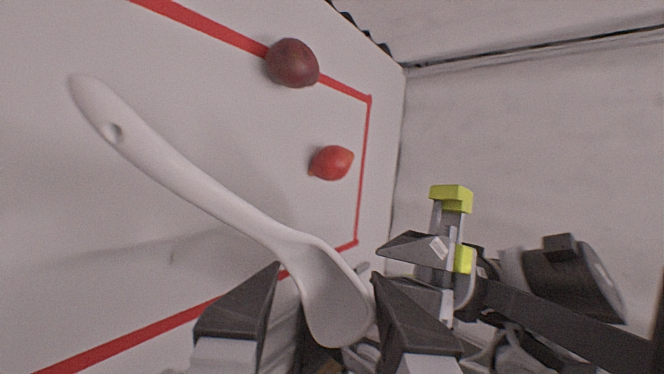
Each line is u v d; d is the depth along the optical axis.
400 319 0.111
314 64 0.337
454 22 0.473
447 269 0.186
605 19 0.421
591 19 0.422
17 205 0.191
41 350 0.212
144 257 0.264
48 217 0.205
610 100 0.489
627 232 0.476
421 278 0.207
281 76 0.321
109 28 0.219
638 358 0.139
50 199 0.204
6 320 0.194
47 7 0.189
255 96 0.345
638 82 0.460
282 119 0.389
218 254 0.333
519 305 0.186
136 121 0.085
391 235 0.809
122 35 0.226
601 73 0.488
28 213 0.196
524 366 0.218
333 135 0.499
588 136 0.506
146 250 0.265
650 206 0.460
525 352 0.209
